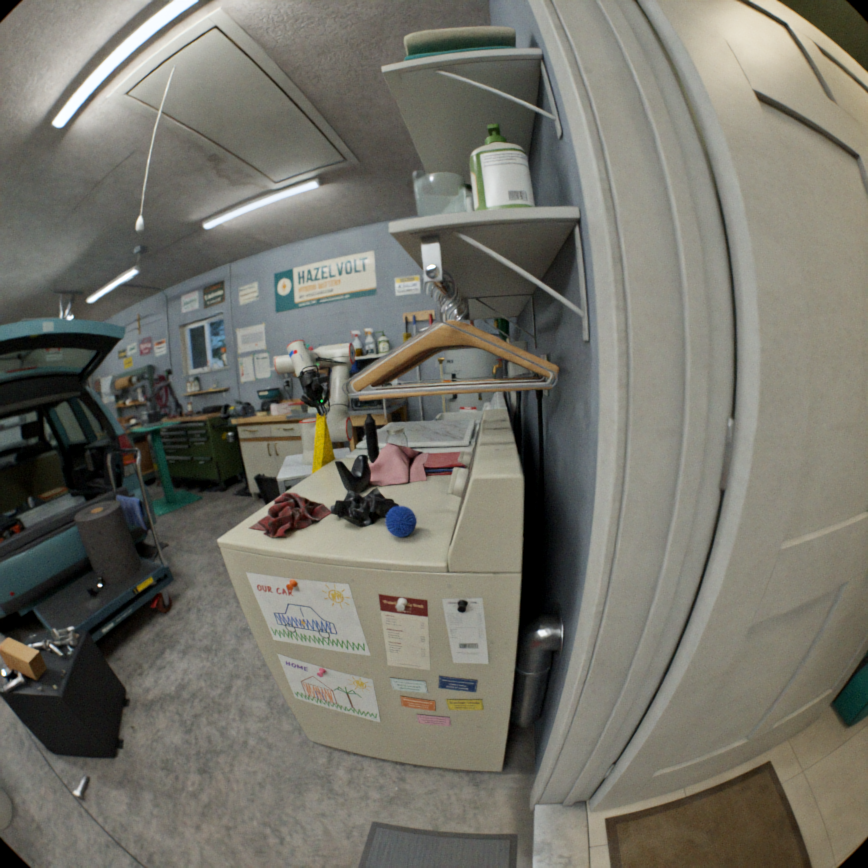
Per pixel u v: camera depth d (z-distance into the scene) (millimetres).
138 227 774
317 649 706
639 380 329
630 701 412
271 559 660
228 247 2922
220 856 335
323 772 758
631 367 329
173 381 3895
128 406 4206
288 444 3040
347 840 510
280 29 650
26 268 1425
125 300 3477
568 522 682
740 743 396
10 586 766
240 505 3174
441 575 591
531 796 625
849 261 203
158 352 3849
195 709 914
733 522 305
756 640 339
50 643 600
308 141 1531
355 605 645
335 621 667
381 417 2778
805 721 371
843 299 220
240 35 603
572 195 446
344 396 1658
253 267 3346
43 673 481
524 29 394
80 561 1303
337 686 732
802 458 278
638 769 421
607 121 264
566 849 395
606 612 395
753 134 189
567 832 449
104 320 3993
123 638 1193
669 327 310
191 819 431
